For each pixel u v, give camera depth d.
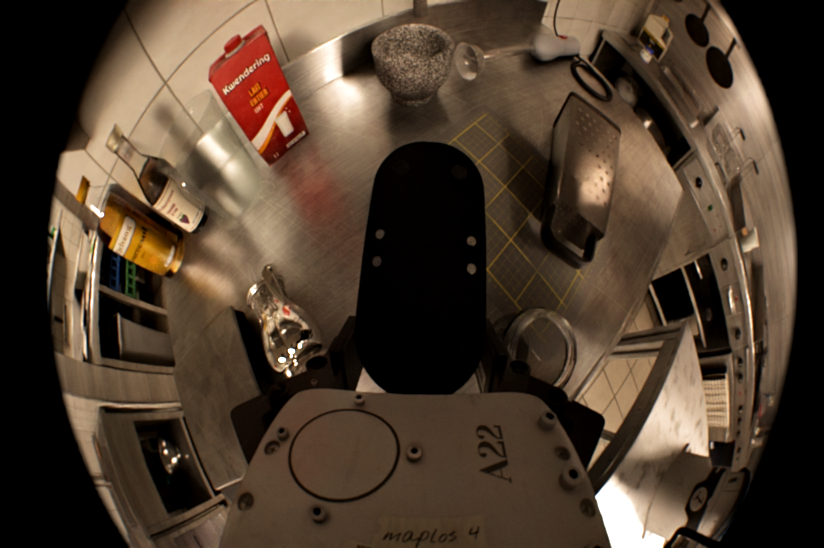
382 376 0.123
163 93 0.149
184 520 0.394
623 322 0.275
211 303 0.280
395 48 0.322
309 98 0.374
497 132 0.342
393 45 0.315
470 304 0.132
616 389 1.050
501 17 0.432
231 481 0.180
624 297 0.282
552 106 0.371
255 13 0.188
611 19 0.546
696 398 0.195
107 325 0.476
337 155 0.335
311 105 0.368
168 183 0.203
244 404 0.076
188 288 0.284
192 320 0.272
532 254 0.294
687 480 0.109
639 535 0.139
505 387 0.089
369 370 0.123
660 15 0.384
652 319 1.144
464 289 0.134
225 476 0.180
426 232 0.143
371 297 0.133
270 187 0.325
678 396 0.204
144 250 0.197
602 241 0.300
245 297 0.283
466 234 0.143
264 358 0.264
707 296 0.715
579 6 0.461
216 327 0.231
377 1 0.299
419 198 0.148
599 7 0.470
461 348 0.126
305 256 0.297
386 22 0.336
